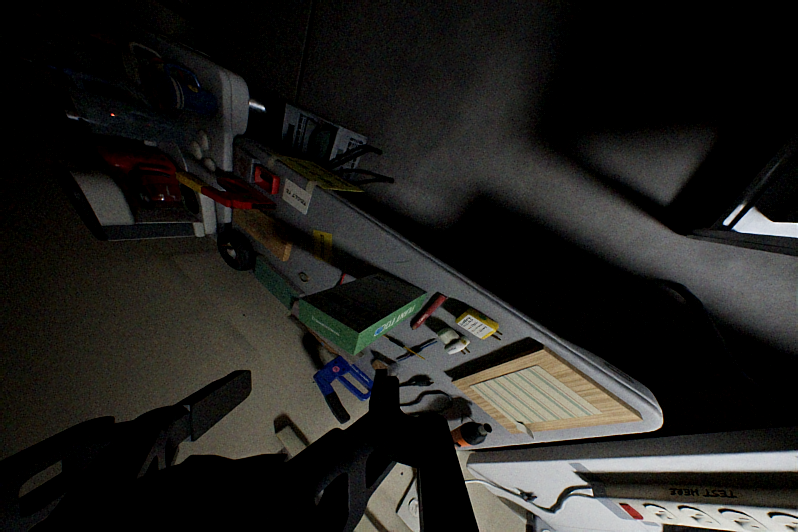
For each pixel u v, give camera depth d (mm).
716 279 703
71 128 1016
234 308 805
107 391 509
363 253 504
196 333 686
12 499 61
